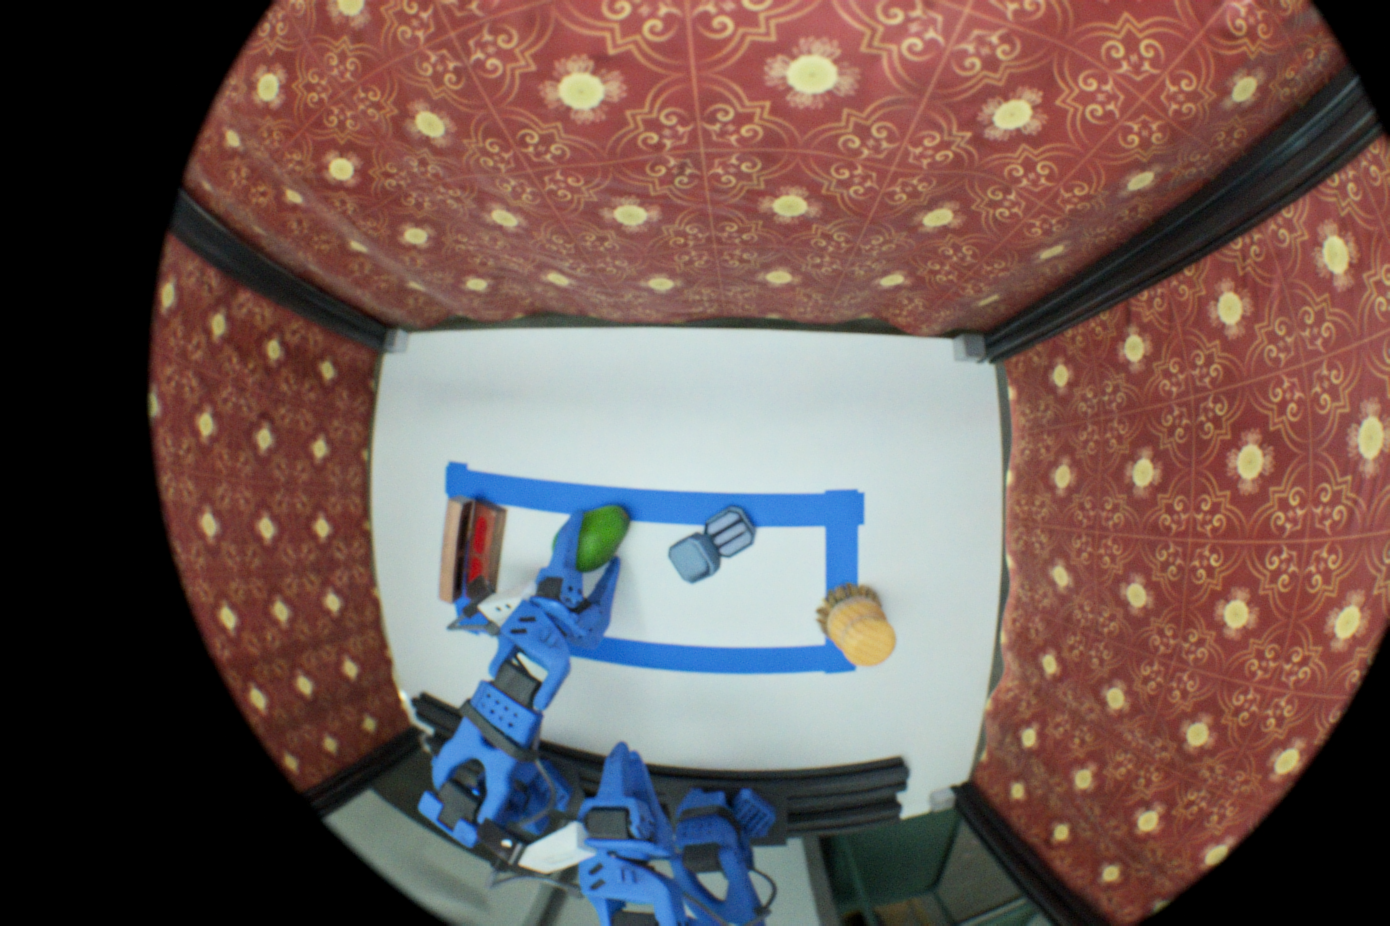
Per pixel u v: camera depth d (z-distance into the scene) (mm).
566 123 145
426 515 337
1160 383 222
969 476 418
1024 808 210
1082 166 162
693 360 415
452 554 285
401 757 160
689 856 153
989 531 406
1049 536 330
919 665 365
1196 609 143
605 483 378
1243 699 64
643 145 172
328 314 237
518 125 139
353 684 167
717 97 149
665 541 372
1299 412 91
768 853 540
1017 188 202
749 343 425
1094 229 224
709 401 408
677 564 349
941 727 346
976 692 359
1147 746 125
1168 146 121
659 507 379
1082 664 239
